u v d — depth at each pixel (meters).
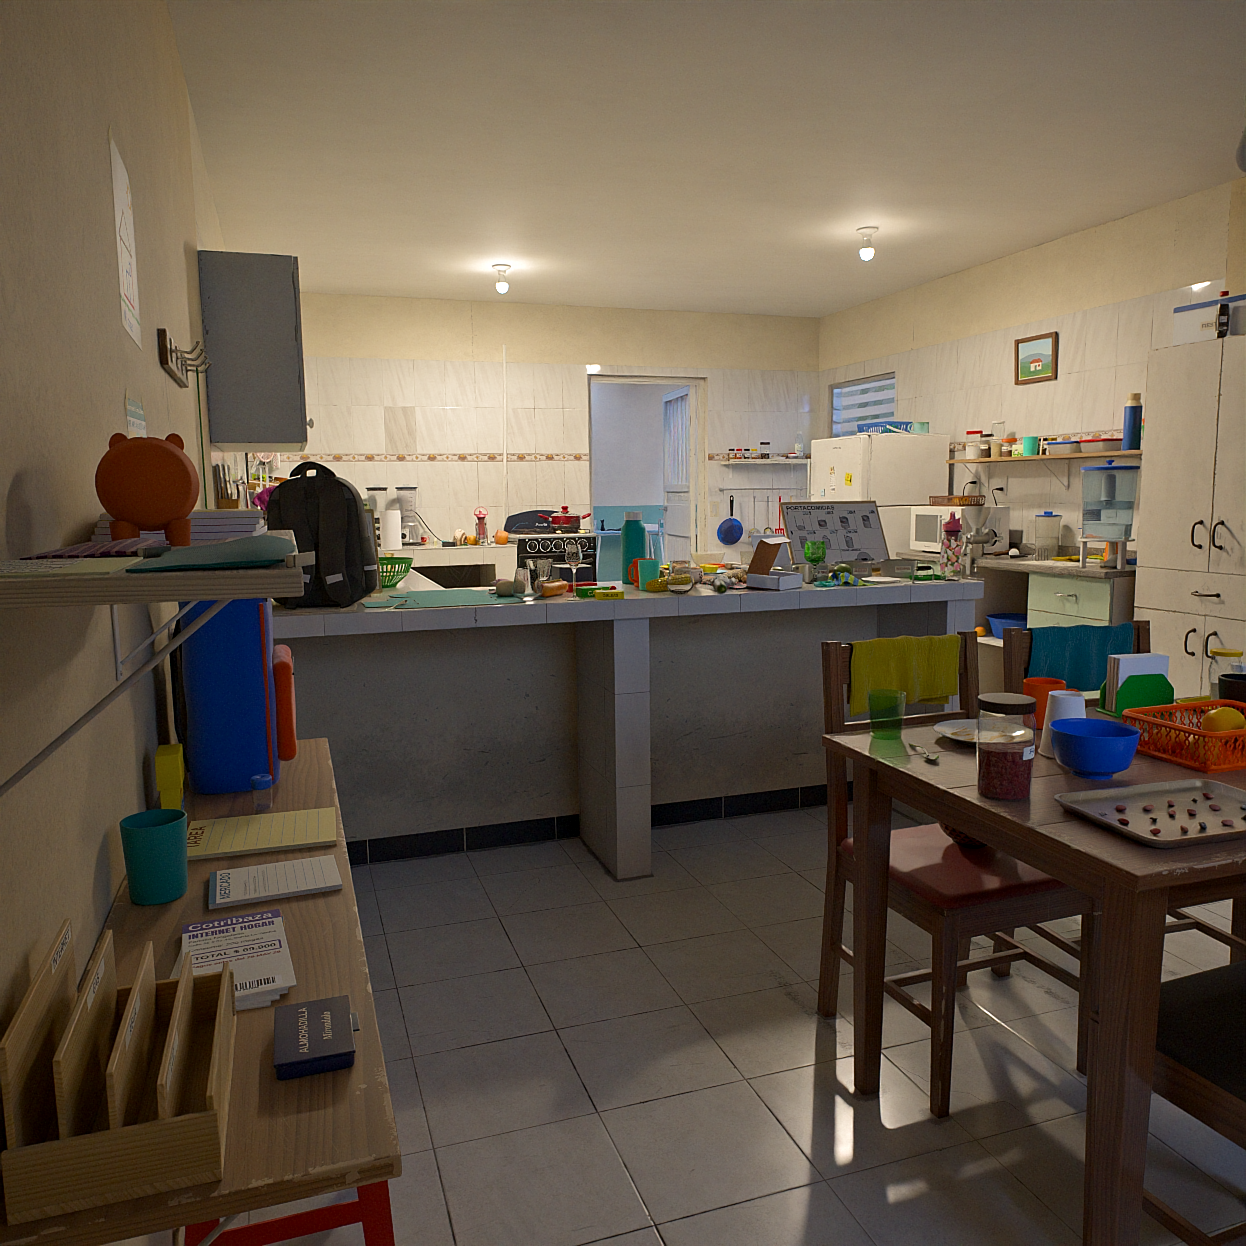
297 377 3.248
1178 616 4.013
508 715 3.471
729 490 7.228
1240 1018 1.461
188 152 2.950
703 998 2.447
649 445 10.058
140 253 1.732
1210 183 4.156
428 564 6.063
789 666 3.810
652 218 4.579
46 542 0.937
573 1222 1.703
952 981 1.935
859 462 5.673
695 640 3.669
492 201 4.279
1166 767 1.753
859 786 1.980
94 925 1.052
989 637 5.196
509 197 4.224
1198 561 3.911
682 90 3.117
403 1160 1.867
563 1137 1.927
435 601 3.034
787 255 5.340
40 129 1.010
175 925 1.090
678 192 4.185
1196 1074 1.372
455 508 6.602
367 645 3.286
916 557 5.498
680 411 7.485
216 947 1.018
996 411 5.551
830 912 2.299
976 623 5.298
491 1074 2.139
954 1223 1.689
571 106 3.235
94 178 1.311
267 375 3.218
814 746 3.888
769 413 7.258
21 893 0.789
